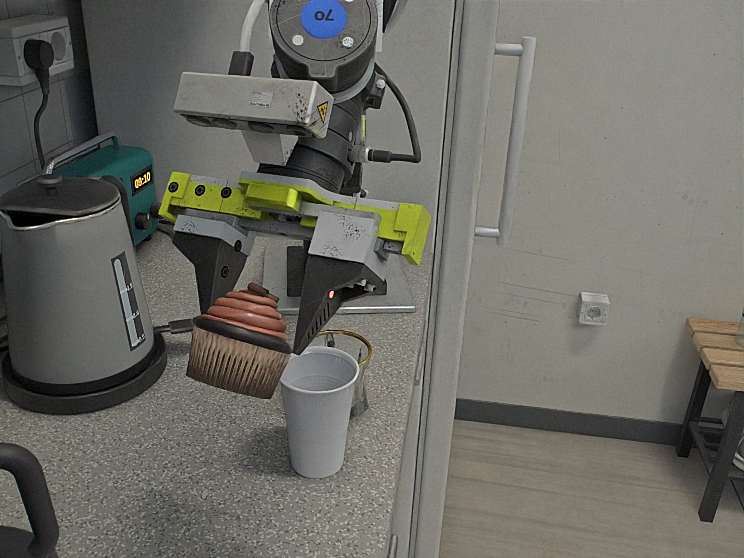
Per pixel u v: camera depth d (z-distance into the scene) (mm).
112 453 721
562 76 1774
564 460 2106
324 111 400
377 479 701
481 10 1030
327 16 409
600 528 1872
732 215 1861
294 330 948
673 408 2136
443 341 1278
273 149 432
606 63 1746
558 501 1954
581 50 1742
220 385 416
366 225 430
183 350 895
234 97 404
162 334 885
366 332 950
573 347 2096
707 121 1770
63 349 753
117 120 1186
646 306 2007
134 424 762
